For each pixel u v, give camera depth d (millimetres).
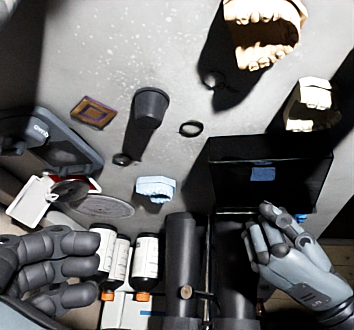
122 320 881
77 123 427
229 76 333
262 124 403
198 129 422
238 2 243
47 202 619
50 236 169
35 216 599
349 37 281
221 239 608
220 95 360
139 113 343
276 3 239
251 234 389
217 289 908
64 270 182
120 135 447
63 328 99
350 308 343
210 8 265
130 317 881
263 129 412
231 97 362
